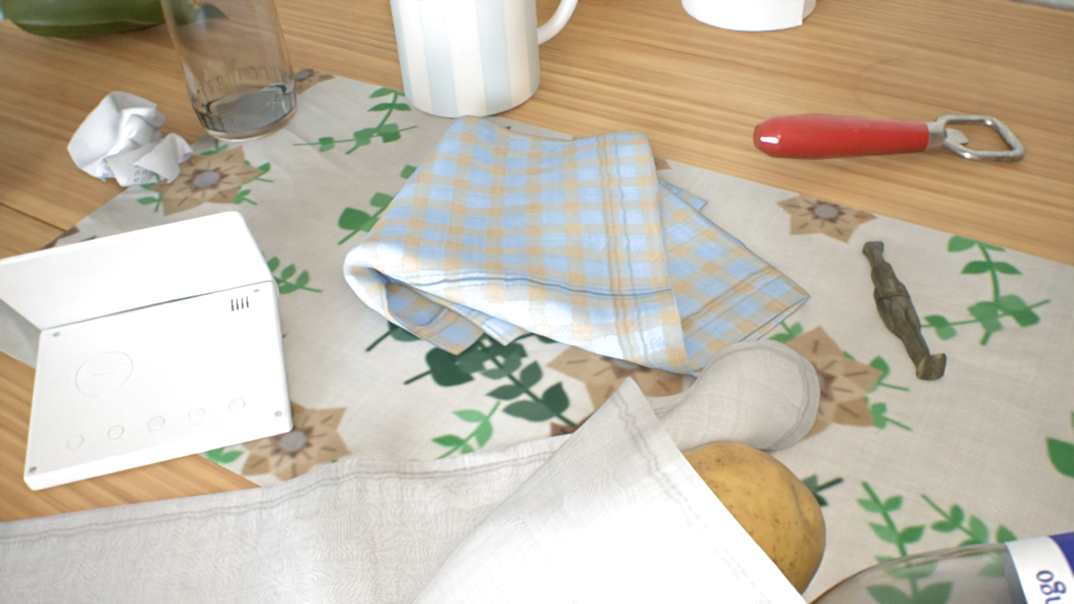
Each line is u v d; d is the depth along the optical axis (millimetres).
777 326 429
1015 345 410
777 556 279
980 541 341
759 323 428
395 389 417
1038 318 421
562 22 605
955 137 515
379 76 626
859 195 496
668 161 530
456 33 543
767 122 501
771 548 277
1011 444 371
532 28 570
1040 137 524
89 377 418
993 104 551
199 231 393
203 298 448
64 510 382
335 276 477
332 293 467
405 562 348
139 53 678
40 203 546
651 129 556
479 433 396
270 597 339
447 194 495
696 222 483
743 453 291
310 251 493
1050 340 410
